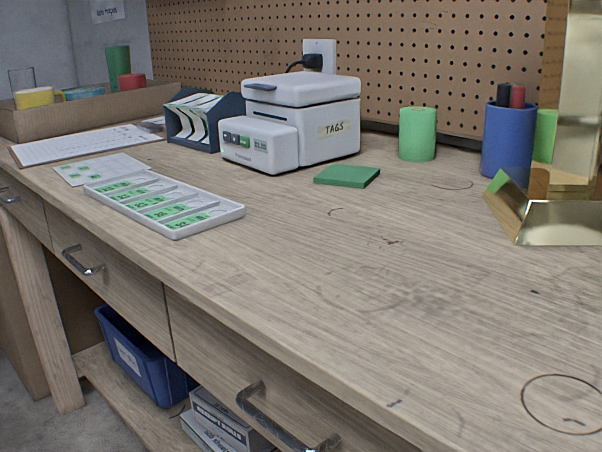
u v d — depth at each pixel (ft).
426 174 2.509
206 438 3.837
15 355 5.227
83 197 2.368
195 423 3.989
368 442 1.297
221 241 1.853
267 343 1.322
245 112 3.093
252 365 1.624
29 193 3.193
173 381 4.309
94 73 6.592
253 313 1.406
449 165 2.642
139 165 2.813
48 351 4.888
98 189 2.413
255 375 1.630
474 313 1.362
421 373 1.145
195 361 1.952
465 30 2.583
